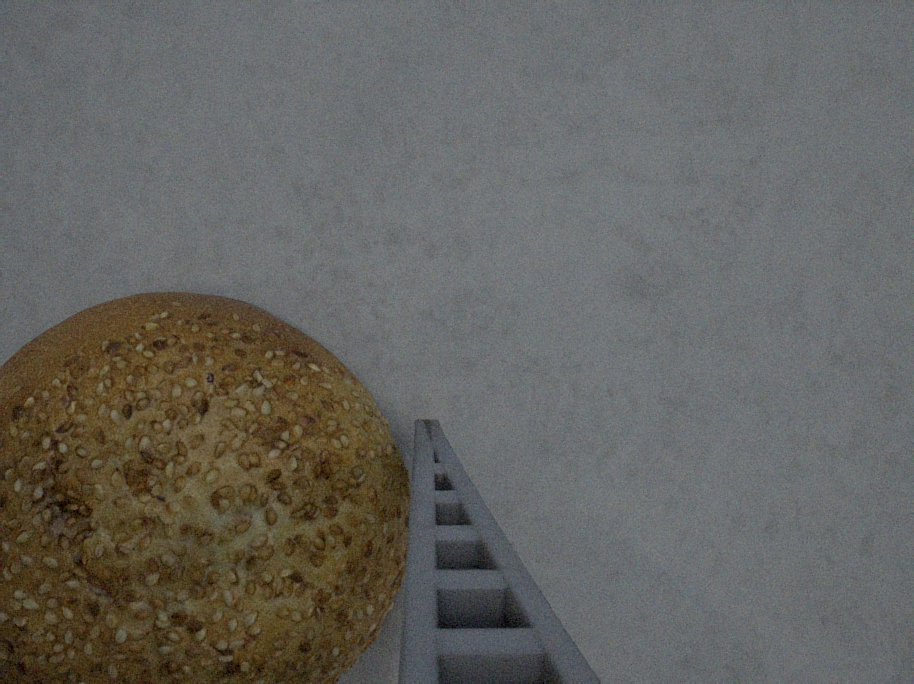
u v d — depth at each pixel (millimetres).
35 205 140
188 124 143
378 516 116
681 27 149
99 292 140
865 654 144
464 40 146
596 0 148
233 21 144
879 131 150
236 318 120
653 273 146
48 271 140
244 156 143
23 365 115
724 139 148
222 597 103
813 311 147
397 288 143
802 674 143
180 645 103
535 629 65
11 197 140
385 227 143
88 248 140
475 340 143
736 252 147
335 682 122
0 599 104
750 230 147
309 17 145
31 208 140
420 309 143
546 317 144
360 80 145
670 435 144
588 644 141
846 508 145
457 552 83
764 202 148
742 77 149
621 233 146
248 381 111
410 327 143
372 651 139
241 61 144
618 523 143
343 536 110
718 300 146
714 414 145
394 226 144
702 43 149
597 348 144
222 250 141
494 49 147
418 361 142
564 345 144
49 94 141
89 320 118
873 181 149
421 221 144
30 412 108
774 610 143
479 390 143
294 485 108
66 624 103
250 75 144
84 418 106
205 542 103
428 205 144
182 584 103
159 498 103
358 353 142
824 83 150
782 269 147
